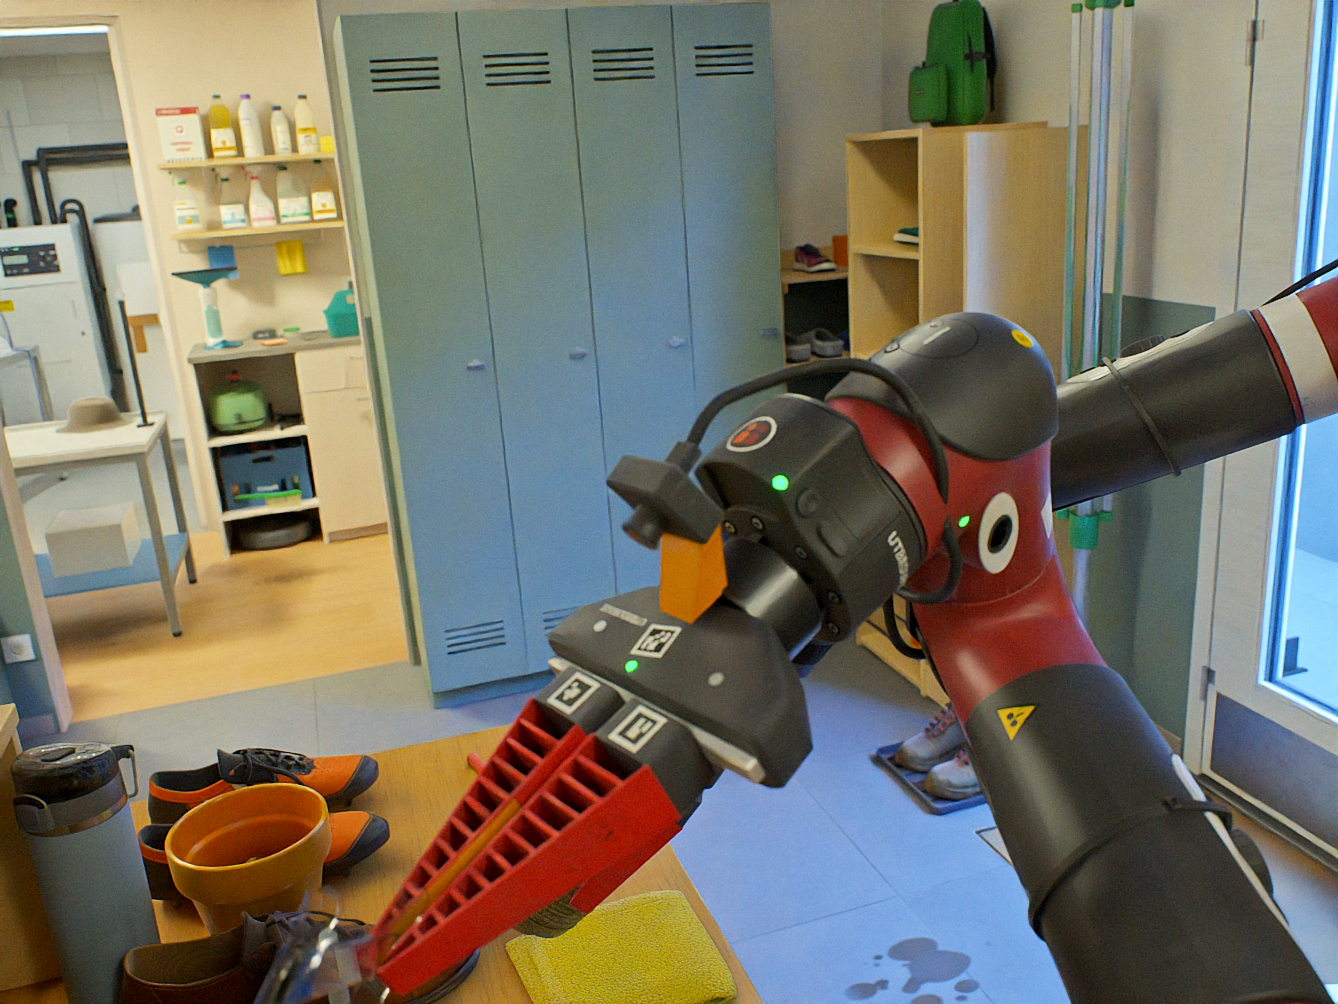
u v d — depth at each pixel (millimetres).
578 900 809
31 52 7163
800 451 470
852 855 2648
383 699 3611
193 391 4868
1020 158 2789
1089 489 823
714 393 3486
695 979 960
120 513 4431
